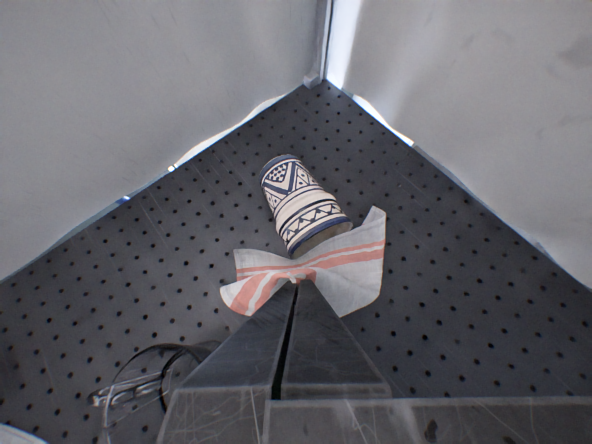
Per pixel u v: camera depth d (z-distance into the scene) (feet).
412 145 3.775
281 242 0.941
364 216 0.960
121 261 0.948
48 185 0.803
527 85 0.635
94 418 0.771
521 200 0.827
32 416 0.782
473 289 0.844
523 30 0.576
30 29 0.516
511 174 0.799
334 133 1.107
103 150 0.821
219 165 1.080
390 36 0.860
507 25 0.592
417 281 0.864
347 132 1.105
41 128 0.660
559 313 0.804
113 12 0.593
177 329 0.850
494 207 0.930
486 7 0.596
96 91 0.681
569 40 0.530
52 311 0.895
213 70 0.862
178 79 0.820
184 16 0.681
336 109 1.155
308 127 1.127
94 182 0.904
